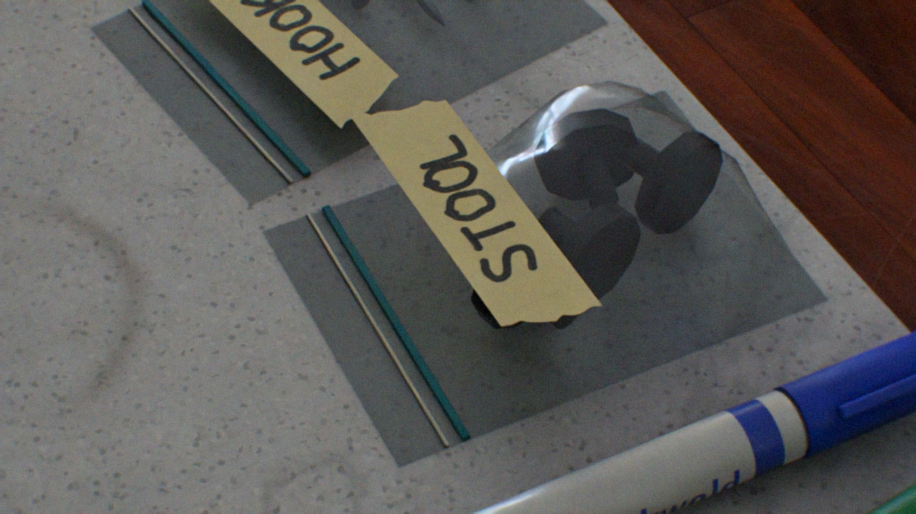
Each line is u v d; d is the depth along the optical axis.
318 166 0.626
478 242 0.565
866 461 0.560
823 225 1.671
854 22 1.813
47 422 0.569
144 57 0.654
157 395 0.575
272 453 0.562
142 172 0.625
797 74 1.774
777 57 1.787
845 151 1.720
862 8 1.823
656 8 1.824
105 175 0.625
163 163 0.627
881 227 1.669
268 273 0.601
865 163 1.711
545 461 0.560
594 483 0.535
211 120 0.637
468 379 0.577
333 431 0.567
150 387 0.576
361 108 0.624
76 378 0.578
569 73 0.650
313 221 0.611
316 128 0.635
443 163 0.583
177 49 0.656
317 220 0.613
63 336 0.587
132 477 0.558
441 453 0.562
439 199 0.575
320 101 0.626
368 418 0.569
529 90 0.645
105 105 0.642
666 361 0.580
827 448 0.555
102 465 0.560
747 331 0.587
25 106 0.642
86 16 0.666
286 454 0.562
